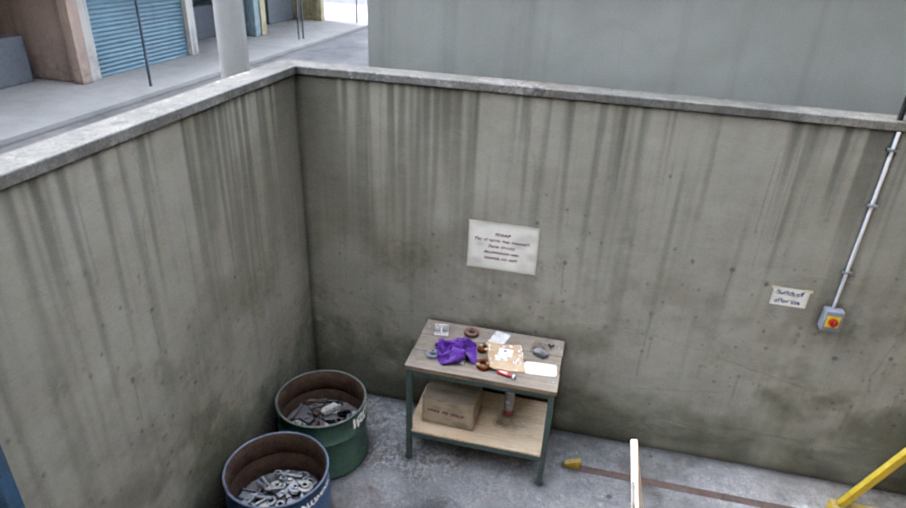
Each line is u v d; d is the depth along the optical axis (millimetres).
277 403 3927
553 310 4029
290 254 4010
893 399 3761
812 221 3407
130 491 2788
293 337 4236
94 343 2445
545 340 4091
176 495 3146
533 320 4096
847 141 3190
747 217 3479
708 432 4171
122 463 2709
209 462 3410
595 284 3878
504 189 3737
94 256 2380
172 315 2905
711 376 3977
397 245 4081
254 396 3811
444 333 4093
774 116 3204
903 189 3229
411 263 4117
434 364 3811
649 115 3358
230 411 3554
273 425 4129
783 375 3858
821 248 3461
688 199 3511
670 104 3295
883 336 3602
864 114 3192
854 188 3282
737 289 3680
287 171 3806
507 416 4185
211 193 3067
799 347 3752
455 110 3592
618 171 3532
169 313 2881
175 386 3007
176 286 2903
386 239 4080
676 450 4296
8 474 1914
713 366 3942
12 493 1939
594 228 3716
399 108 3663
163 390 2919
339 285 4331
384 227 4043
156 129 2615
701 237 3591
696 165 3418
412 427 4052
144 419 2813
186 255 2943
